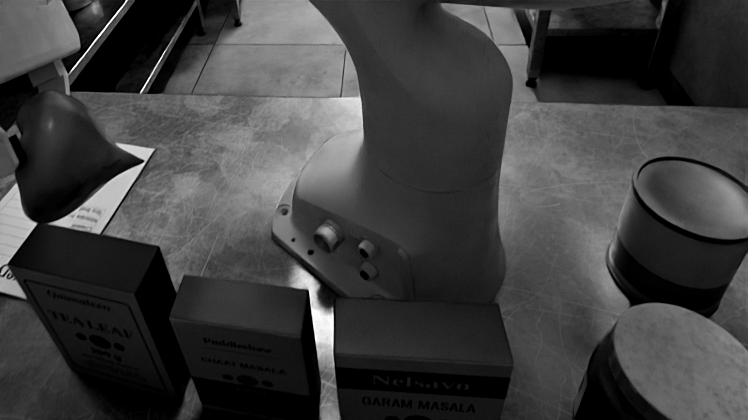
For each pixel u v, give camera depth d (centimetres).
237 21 254.7
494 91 36.6
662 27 172.6
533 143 61.0
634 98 183.1
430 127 36.7
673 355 31.0
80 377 45.6
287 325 34.3
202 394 40.9
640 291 44.3
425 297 44.5
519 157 59.6
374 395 33.2
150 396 43.7
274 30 248.7
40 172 30.1
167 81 225.5
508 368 29.8
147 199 61.3
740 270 46.2
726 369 30.1
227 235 55.8
